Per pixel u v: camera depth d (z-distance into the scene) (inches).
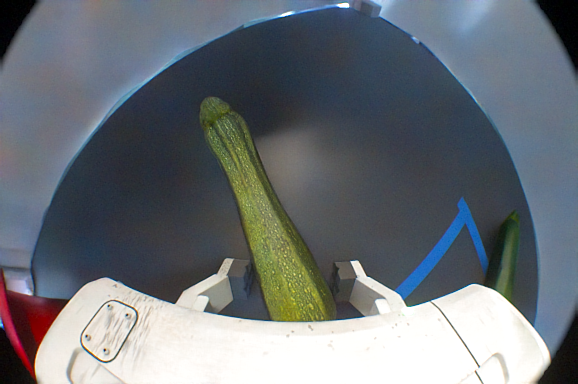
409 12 6.02
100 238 4.85
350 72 6.19
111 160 5.68
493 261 3.63
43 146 3.47
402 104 5.78
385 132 5.47
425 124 5.56
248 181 4.11
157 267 4.62
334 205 4.95
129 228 4.94
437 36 5.84
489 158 5.17
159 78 6.72
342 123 5.57
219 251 4.74
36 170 3.49
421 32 6.68
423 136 5.43
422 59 6.71
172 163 5.44
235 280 3.27
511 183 4.79
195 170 5.33
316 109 5.72
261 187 4.13
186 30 6.00
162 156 5.53
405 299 4.17
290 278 3.23
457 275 4.15
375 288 2.80
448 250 4.42
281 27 7.26
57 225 5.02
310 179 5.14
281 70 6.26
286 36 6.97
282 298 3.09
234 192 4.24
